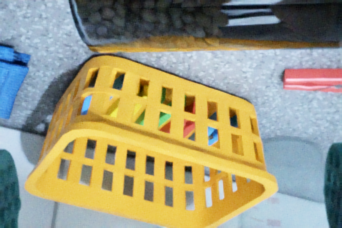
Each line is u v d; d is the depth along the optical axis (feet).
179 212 1.745
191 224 1.735
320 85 1.462
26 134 1.777
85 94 1.372
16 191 0.413
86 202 1.626
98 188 1.658
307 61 1.433
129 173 1.719
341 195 0.371
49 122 1.742
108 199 1.659
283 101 1.584
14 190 0.409
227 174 1.675
